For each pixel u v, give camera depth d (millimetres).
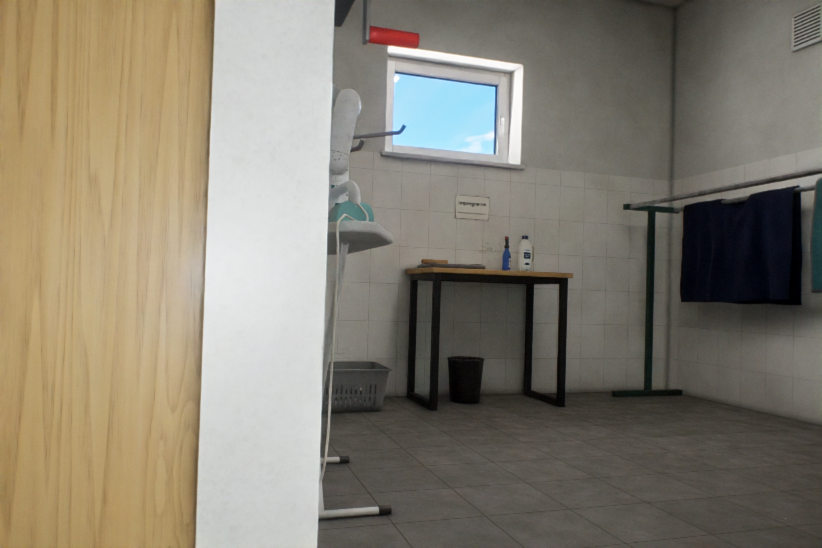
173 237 834
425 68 4622
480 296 4544
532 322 4570
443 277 3891
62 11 798
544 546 1811
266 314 726
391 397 4300
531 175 4676
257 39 727
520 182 4649
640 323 4944
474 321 4528
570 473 2571
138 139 822
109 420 808
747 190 4329
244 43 723
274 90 732
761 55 4257
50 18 794
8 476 774
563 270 4747
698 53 4812
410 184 4396
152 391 824
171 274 832
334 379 3676
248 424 719
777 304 4070
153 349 825
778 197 3880
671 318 4990
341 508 2077
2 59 777
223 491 710
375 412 3748
